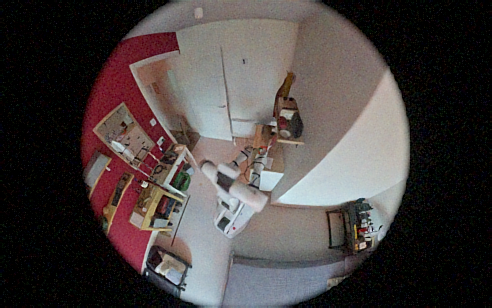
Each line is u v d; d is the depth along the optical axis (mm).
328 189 902
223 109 2019
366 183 715
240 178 2060
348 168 581
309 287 578
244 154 1043
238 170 601
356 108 327
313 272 700
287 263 926
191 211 1630
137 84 889
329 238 1240
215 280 954
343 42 317
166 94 1915
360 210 944
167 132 1550
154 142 1333
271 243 1331
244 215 1314
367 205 935
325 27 421
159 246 1136
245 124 2365
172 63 1442
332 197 1096
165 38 988
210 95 1825
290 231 1429
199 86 1712
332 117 499
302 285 615
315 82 690
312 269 727
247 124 2355
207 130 2616
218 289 857
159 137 1416
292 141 847
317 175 712
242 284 687
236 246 1312
